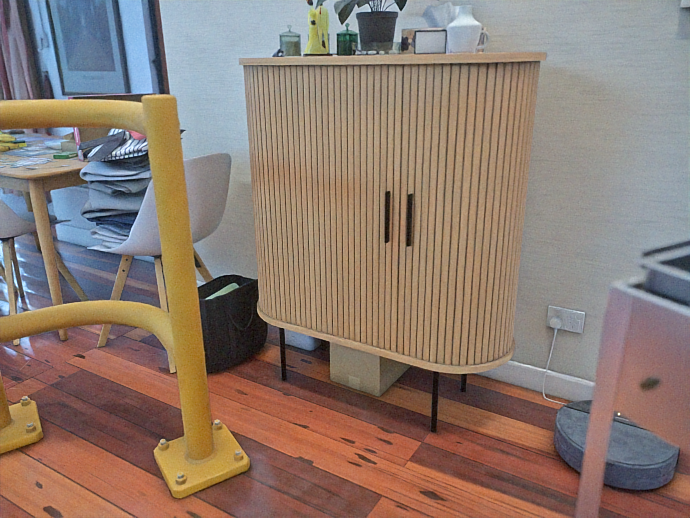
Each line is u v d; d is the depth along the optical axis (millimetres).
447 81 1457
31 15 4514
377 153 1622
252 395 2052
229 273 2760
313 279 1887
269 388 2094
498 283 1650
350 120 1638
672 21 1549
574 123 1745
